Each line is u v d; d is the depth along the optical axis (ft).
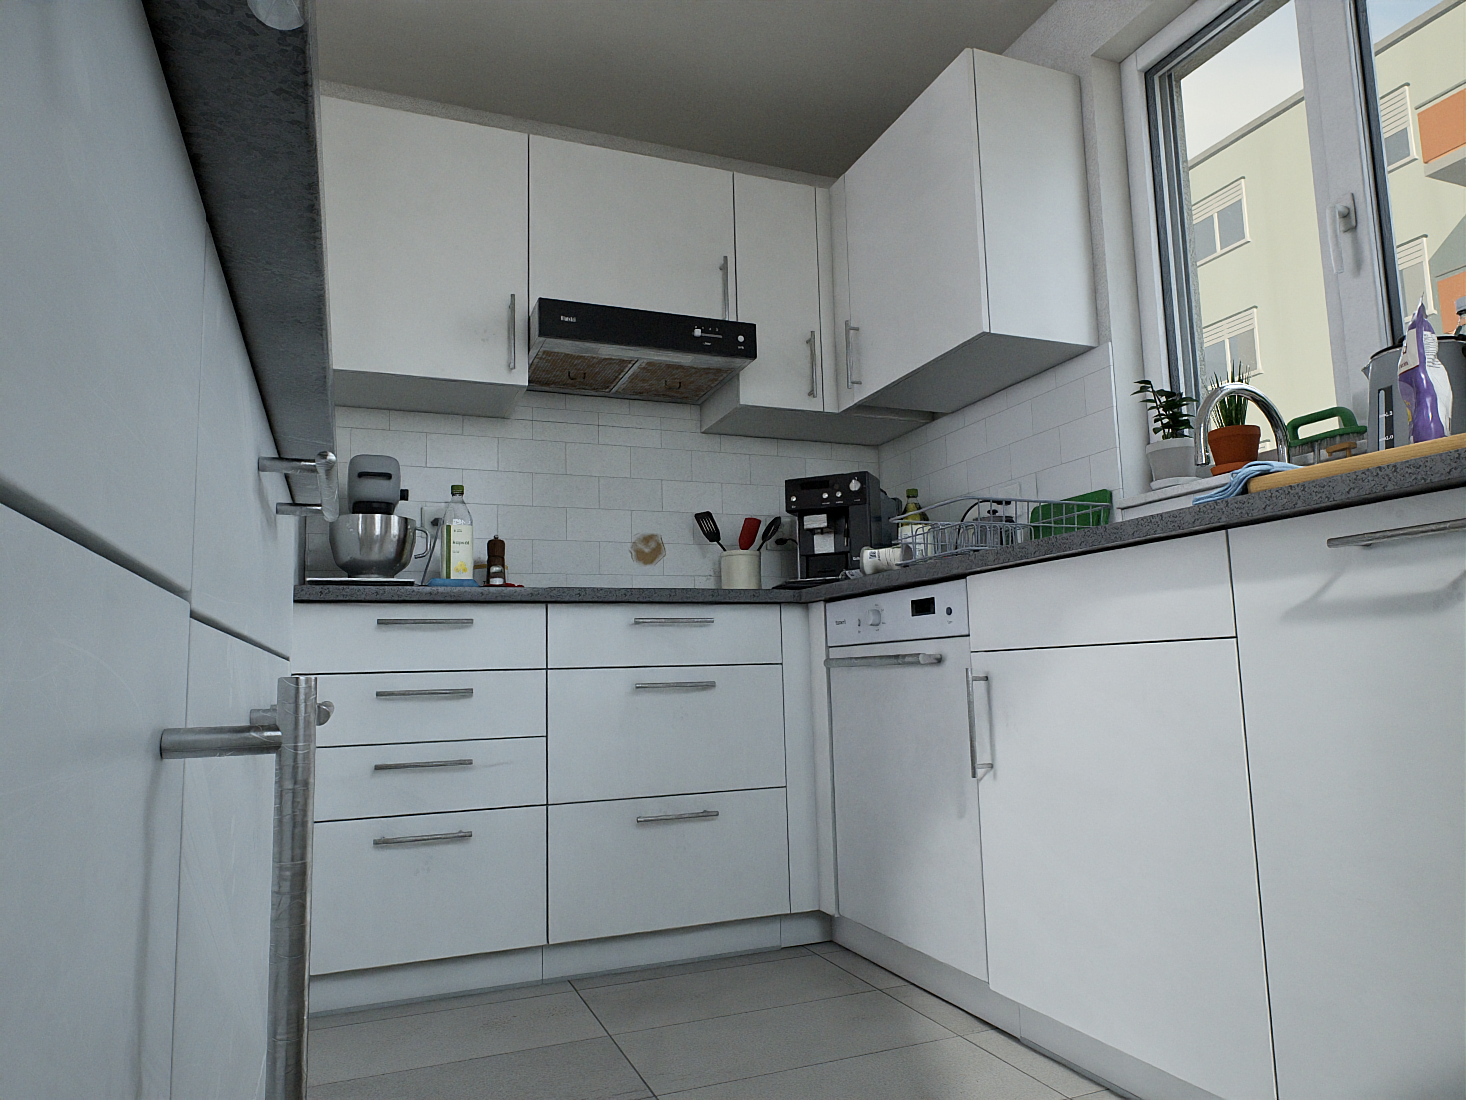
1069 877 5.164
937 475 9.731
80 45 0.647
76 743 0.673
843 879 7.542
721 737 7.738
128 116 0.785
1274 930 4.021
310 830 1.022
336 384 8.108
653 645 7.617
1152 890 4.632
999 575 5.773
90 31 0.670
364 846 6.659
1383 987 3.596
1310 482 3.769
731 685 7.825
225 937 1.551
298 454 2.498
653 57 8.853
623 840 7.340
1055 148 7.767
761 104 9.628
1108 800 4.911
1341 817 3.760
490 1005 6.742
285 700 1.022
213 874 1.393
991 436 8.920
